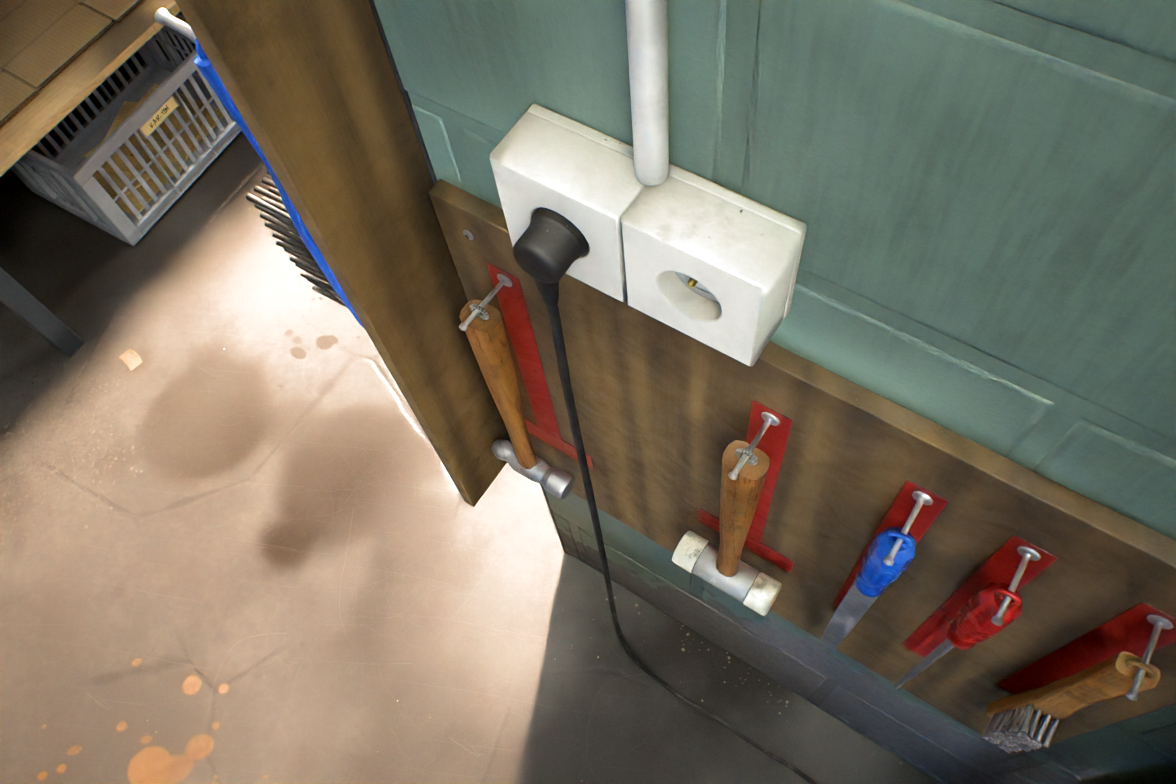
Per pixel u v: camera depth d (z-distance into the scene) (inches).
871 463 24.23
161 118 70.42
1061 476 21.10
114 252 73.98
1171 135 12.98
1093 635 24.83
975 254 17.04
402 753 55.37
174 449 65.73
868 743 53.30
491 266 27.98
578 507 48.70
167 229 74.52
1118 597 22.49
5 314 72.27
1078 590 23.35
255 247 72.92
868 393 22.47
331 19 20.96
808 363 22.97
